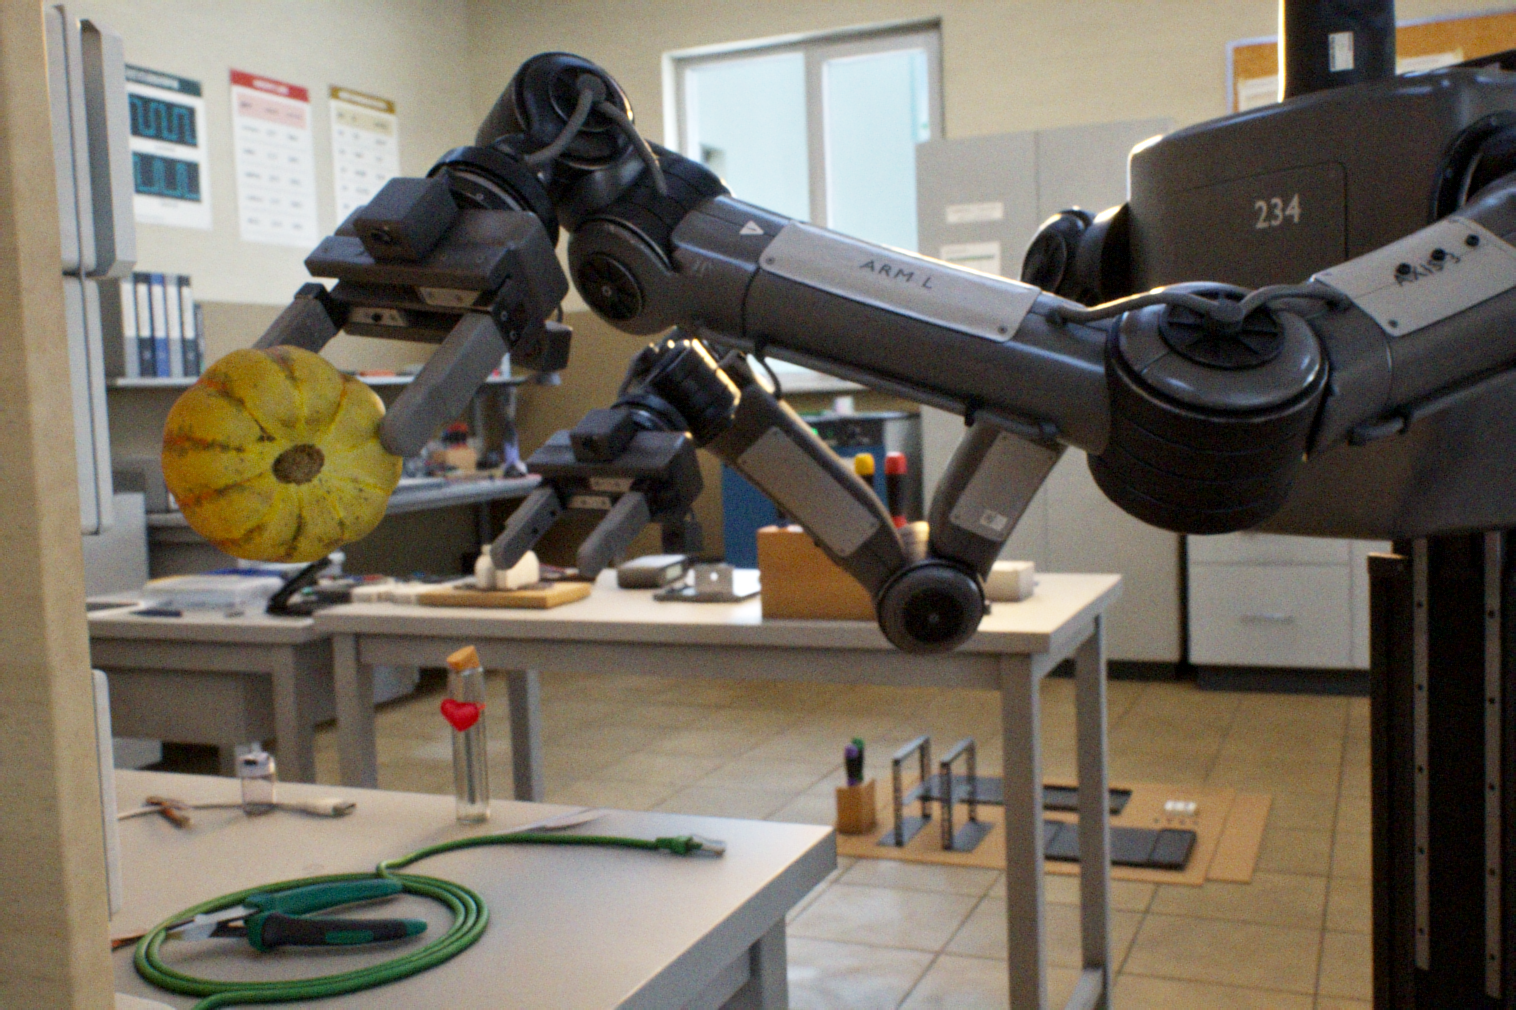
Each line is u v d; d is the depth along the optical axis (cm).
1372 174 86.7
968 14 576.3
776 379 120.8
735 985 88.5
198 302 512.0
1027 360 67.5
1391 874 112.9
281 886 85.6
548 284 68.9
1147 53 551.9
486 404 675.2
